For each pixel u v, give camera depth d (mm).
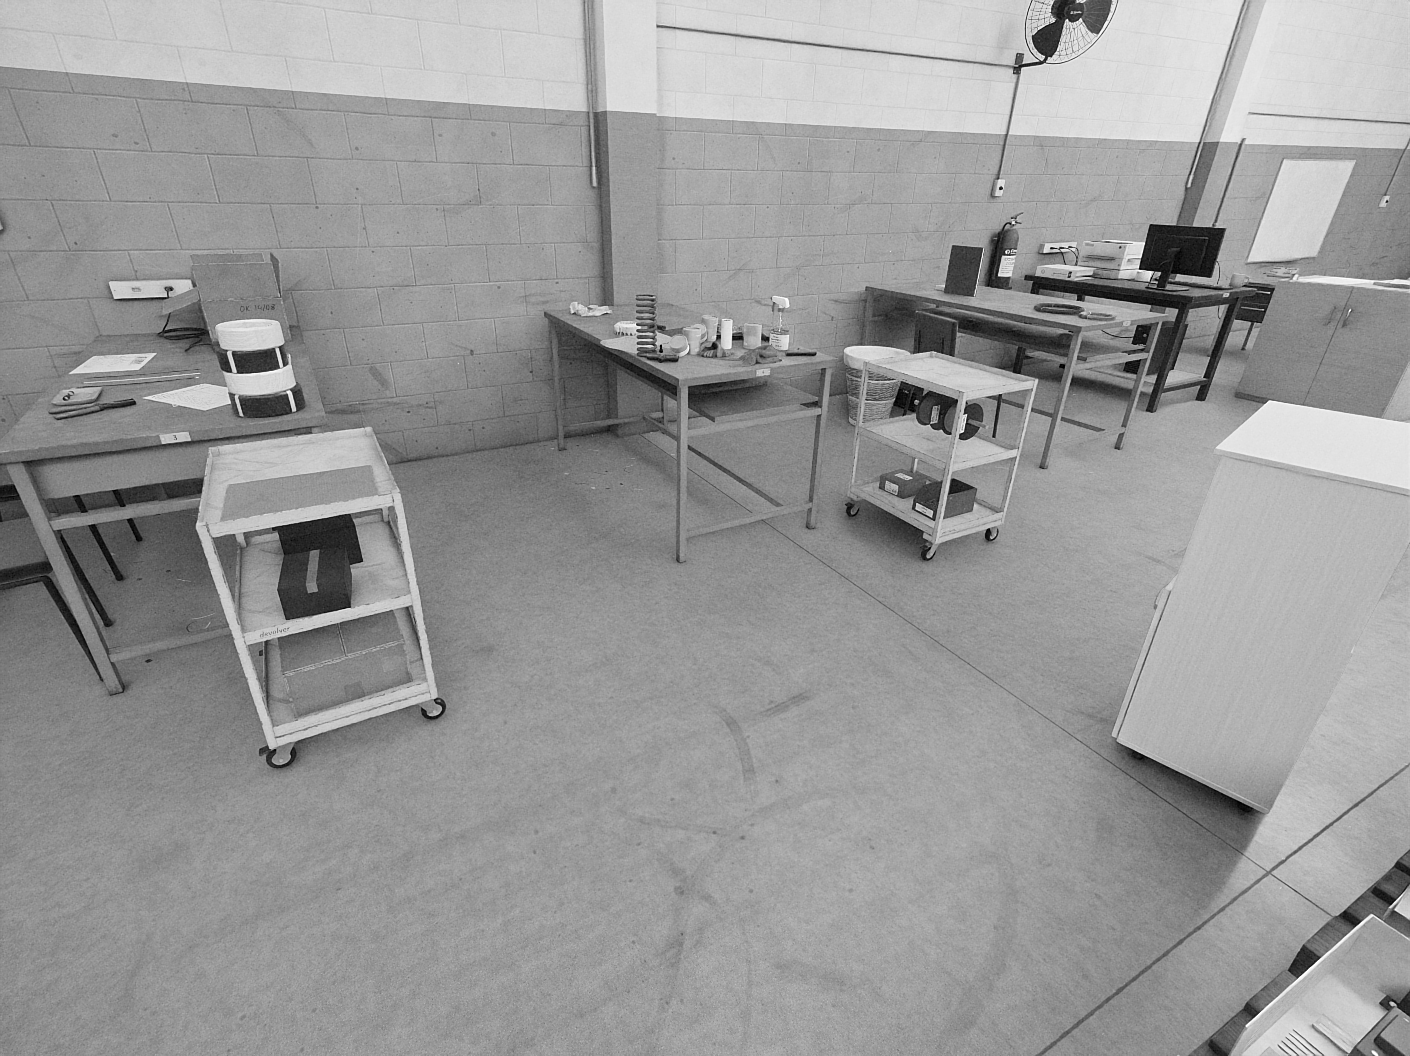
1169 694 1981
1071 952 1604
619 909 1671
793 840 1850
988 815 1936
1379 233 8944
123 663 2473
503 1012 1468
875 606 2866
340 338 3780
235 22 3119
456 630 2670
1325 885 1776
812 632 2694
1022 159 5627
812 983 1528
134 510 2152
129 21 2970
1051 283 5760
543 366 4380
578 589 2946
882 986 1526
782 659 2540
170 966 1551
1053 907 1699
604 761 2086
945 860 1806
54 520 2071
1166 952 1611
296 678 1980
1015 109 5396
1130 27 5631
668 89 4099
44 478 2048
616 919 1649
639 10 3730
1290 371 5379
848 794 1991
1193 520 3648
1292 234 7971
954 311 5454
